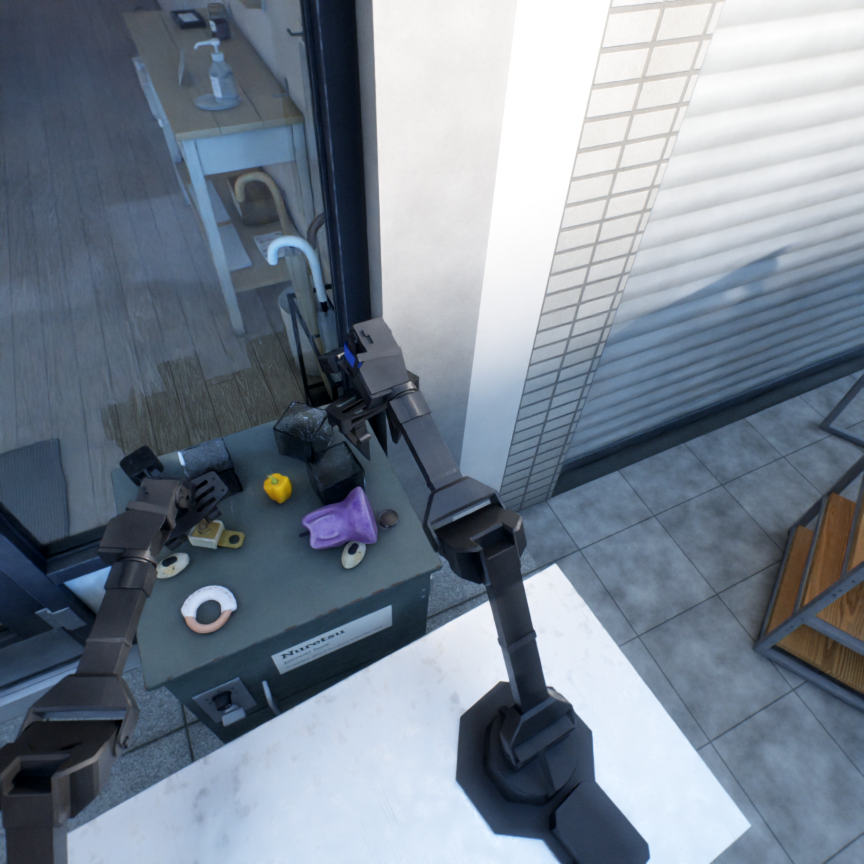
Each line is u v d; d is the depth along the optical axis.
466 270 1.059
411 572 0.996
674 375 1.881
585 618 1.026
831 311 2.061
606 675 0.965
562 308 1.260
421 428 0.764
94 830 0.802
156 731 1.459
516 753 0.759
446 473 0.747
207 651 0.896
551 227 1.075
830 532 1.629
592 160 1.003
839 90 1.267
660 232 1.333
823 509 1.704
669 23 0.879
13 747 0.561
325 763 0.864
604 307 1.325
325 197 0.936
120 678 0.633
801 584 1.558
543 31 0.802
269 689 1.061
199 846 0.795
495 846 0.810
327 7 0.723
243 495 1.077
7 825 0.532
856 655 1.604
